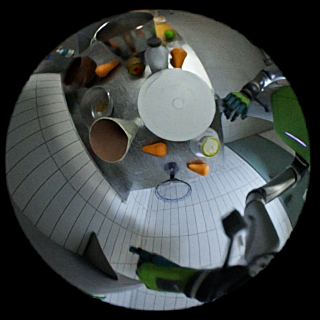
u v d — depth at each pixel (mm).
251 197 145
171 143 399
